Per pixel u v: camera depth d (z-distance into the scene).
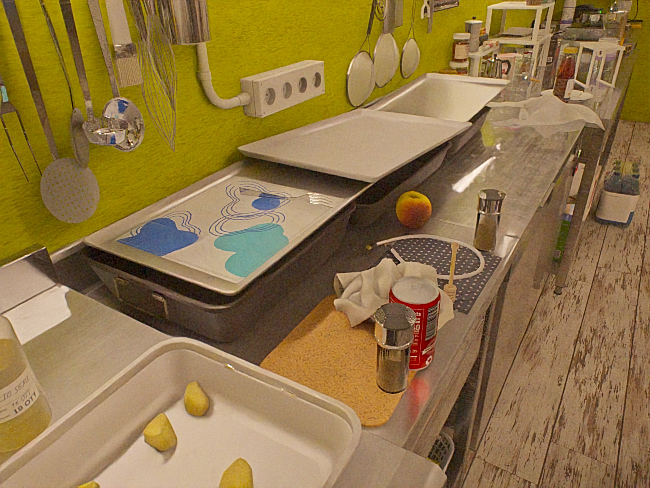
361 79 1.475
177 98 0.954
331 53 1.374
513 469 1.468
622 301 2.163
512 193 1.168
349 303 0.730
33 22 0.701
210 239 0.807
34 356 0.648
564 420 1.617
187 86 0.968
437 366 0.677
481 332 0.998
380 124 1.370
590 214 2.901
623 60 2.773
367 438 0.520
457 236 0.994
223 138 1.091
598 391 1.720
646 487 1.405
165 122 0.944
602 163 3.229
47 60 0.730
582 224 2.502
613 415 1.629
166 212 0.903
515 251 0.961
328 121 1.356
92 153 0.830
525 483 1.427
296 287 0.854
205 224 0.856
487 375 1.215
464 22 2.242
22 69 0.704
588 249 2.556
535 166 1.315
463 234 1.001
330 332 0.740
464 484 1.431
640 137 4.094
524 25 3.252
